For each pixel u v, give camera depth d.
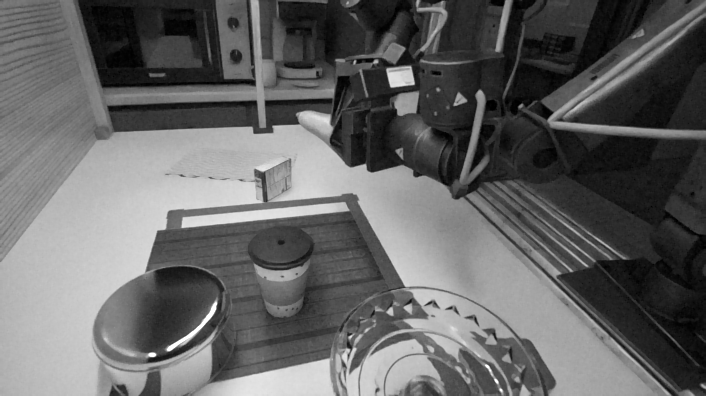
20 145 0.620
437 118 0.330
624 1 2.371
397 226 0.699
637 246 2.196
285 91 1.345
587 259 0.593
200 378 0.389
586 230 0.659
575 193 2.760
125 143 0.947
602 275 0.539
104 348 0.348
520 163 0.348
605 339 0.483
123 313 0.382
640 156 3.206
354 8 0.500
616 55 0.329
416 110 0.427
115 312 0.382
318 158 0.946
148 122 1.256
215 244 0.612
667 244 0.428
